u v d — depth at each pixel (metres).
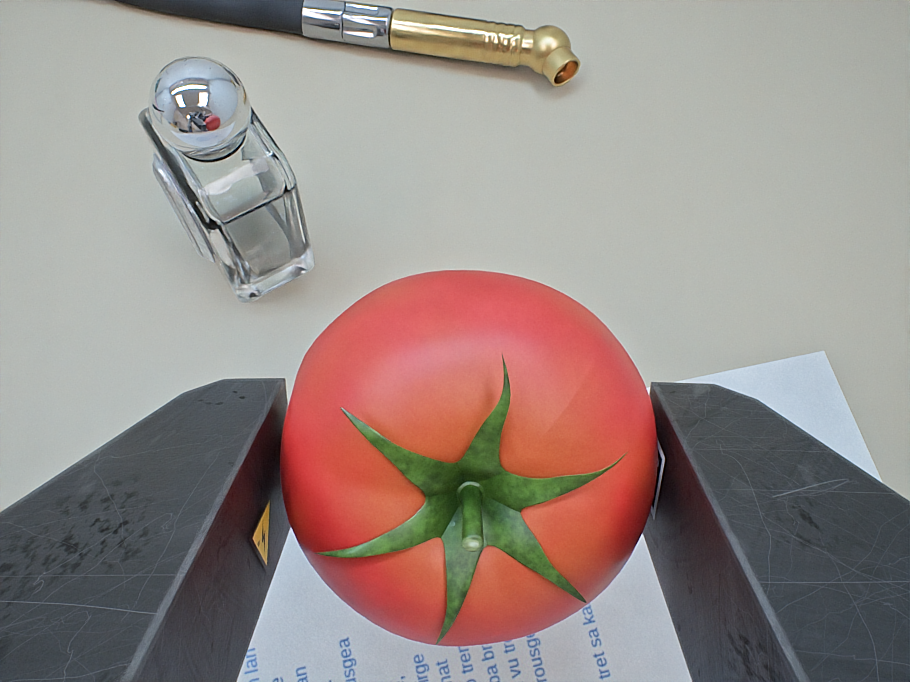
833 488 0.091
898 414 0.206
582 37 0.251
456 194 0.225
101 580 0.076
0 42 0.237
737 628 0.079
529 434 0.096
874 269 0.223
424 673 0.174
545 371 0.096
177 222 0.216
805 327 0.215
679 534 0.100
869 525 0.084
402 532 0.097
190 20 0.244
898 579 0.076
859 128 0.243
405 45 0.235
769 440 0.101
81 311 0.204
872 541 0.082
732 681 0.080
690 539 0.096
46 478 0.187
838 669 0.065
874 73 0.252
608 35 0.252
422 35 0.232
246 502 0.098
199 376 0.199
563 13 0.255
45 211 0.215
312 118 0.232
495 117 0.237
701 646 0.091
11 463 0.188
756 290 0.218
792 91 0.247
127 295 0.206
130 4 0.242
